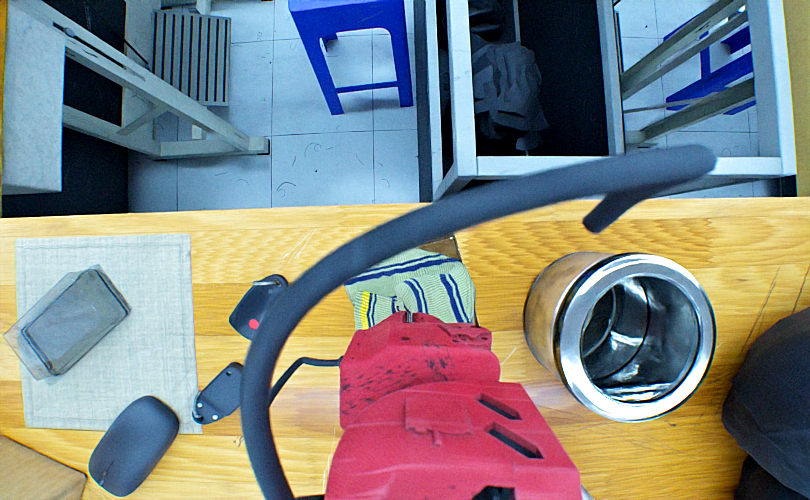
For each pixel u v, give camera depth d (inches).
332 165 39.38
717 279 9.49
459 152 10.26
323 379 9.39
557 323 7.16
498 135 22.75
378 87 34.04
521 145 23.39
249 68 39.42
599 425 9.43
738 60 30.30
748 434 7.56
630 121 39.65
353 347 4.51
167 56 34.95
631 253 7.20
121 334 9.31
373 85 33.51
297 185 39.34
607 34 19.86
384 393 4.02
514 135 22.95
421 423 2.83
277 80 39.43
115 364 9.29
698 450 9.44
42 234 9.37
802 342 7.10
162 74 34.68
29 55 12.34
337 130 39.42
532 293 9.14
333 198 39.35
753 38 11.00
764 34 10.61
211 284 9.39
